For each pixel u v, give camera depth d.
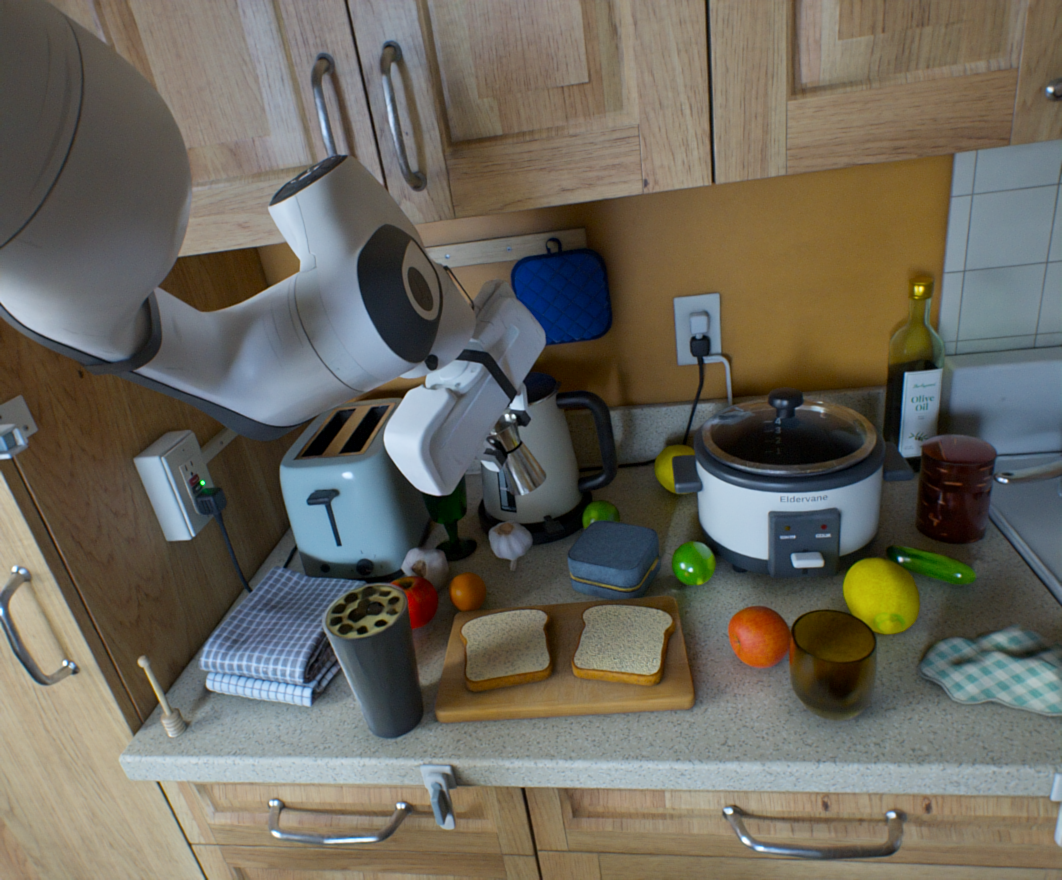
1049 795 0.654
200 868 0.953
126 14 0.766
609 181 0.768
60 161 0.255
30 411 0.743
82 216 0.271
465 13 0.720
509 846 0.844
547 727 0.766
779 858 0.793
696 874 0.820
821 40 0.690
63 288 0.299
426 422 0.618
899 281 1.087
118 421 0.864
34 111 0.243
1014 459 1.094
